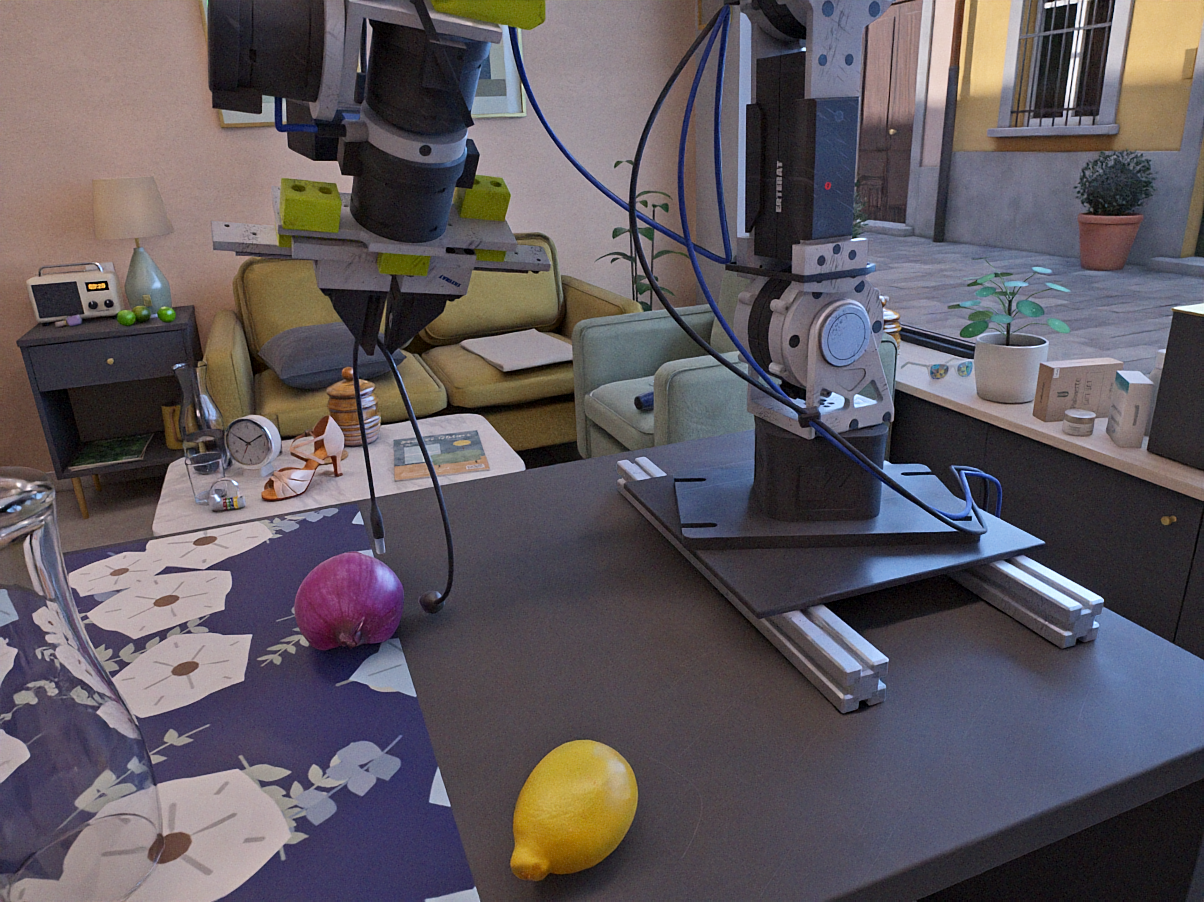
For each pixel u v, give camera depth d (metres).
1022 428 1.913
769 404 0.624
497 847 0.398
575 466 0.857
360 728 0.483
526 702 0.500
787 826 0.402
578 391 2.588
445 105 0.431
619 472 0.779
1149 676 0.496
